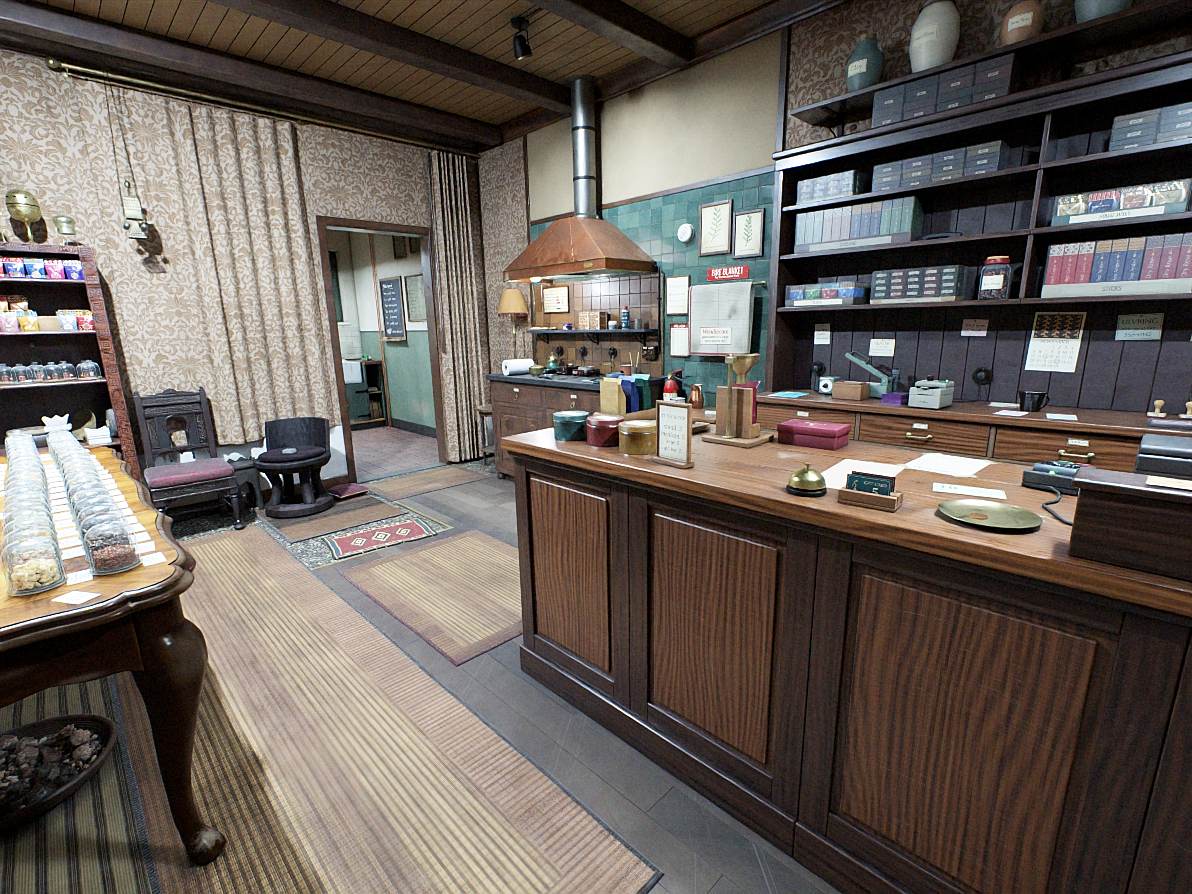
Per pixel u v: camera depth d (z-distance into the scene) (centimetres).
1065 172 223.8
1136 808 88.7
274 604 270.1
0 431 326.2
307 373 436.2
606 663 179.2
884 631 113.0
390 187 462.5
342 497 426.7
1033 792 98.9
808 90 297.6
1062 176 230.5
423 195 483.0
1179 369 216.2
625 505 159.9
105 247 347.1
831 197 278.6
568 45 338.2
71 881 135.1
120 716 193.0
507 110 438.7
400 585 287.1
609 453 166.4
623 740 177.1
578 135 390.8
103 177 339.8
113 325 355.3
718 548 139.2
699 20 313.6
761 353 343.2
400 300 666.1
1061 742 94.6
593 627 180.8
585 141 391.0
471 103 423.2
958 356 267.7
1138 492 81.2
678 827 147.0
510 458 463.9
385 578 295.4
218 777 166.1
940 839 112.2
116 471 220.1
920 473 138.0
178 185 361.7
